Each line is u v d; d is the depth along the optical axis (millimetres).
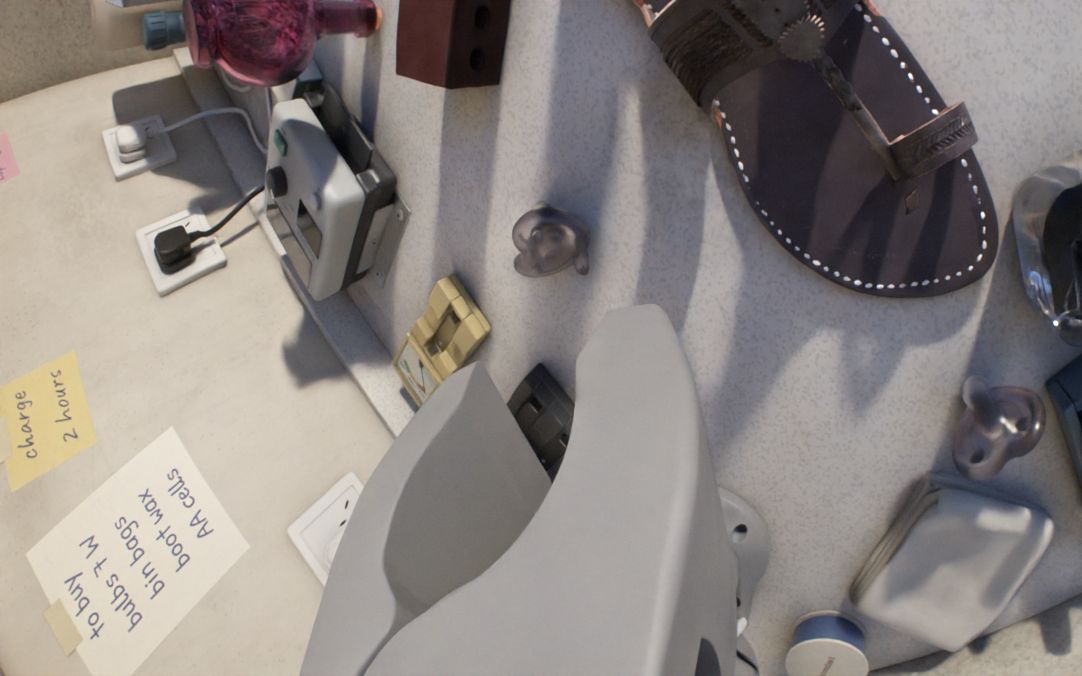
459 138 291
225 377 341
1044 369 140
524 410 345
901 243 164
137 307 306
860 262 179
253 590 280
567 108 240
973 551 178
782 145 180
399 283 395
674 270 246
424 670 53
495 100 263
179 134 406
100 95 345
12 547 161
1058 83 99
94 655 177
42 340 230
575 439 75
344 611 67
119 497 238
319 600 309
